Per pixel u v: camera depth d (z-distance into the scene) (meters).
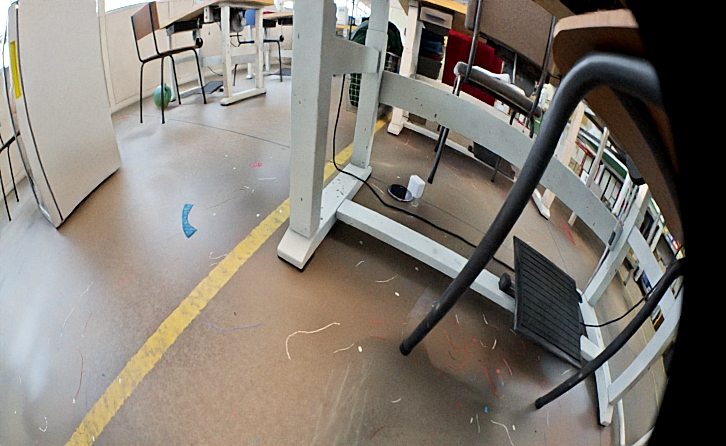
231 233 0.559
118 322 0.352
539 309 0.327
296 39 0.279
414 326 0.413
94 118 0.586
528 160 0.122
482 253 0.191
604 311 0.376
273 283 0.466
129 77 2.091
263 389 0.323
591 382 0.223
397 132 1.198
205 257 0.498
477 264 0.200
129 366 0.301
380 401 0.318
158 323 0.371
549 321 0.306
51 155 0.414
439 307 0.268
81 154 0.568
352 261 0.523
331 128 1.177
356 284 0.479
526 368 0.322
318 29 0.256
